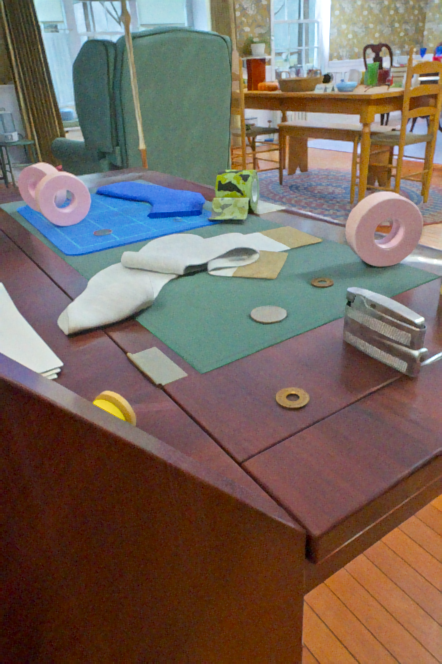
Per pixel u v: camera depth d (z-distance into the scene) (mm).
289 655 257
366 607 961
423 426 280
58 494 137
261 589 217
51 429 128
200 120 2400
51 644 157
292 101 3514
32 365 355
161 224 660
